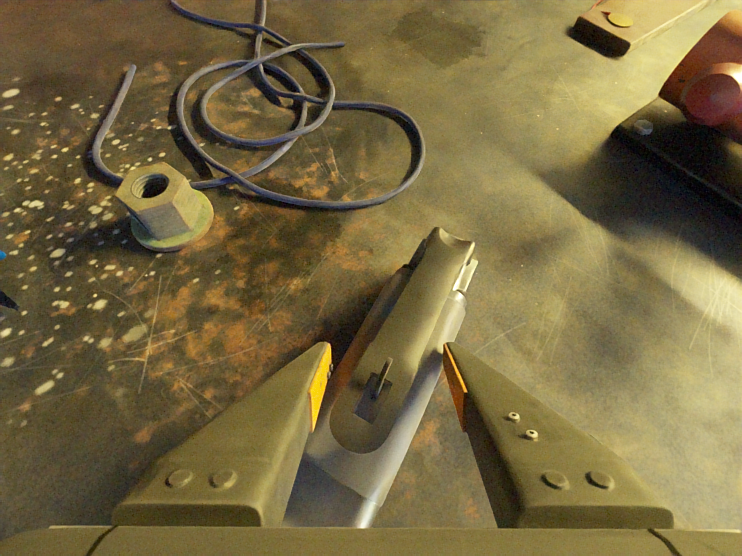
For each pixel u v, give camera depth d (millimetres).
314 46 327
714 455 176
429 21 365
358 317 204
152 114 280
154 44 325
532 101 308
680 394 190
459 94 309
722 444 179
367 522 127
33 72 298
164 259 217
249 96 295
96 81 296
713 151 269
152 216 200
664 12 371
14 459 163
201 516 71
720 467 174
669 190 263
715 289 223
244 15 356
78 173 247
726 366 199
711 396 190
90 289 205
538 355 197
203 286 209
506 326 205
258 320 200
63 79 296
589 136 289
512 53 343
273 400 108
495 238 235
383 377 130
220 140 269
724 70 194
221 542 61
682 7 378
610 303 215
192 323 198
